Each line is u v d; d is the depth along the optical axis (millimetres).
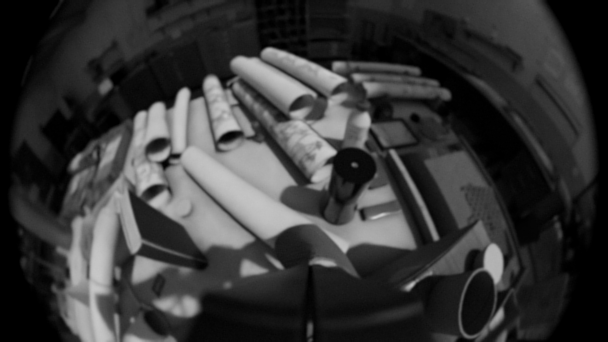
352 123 373
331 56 2682
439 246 167
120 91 1674
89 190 335
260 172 434
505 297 57
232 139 489
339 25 2480
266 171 436
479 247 119
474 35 910
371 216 343
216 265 301
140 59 1806
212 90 587
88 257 154
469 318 66
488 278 69
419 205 322
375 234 334
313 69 461
